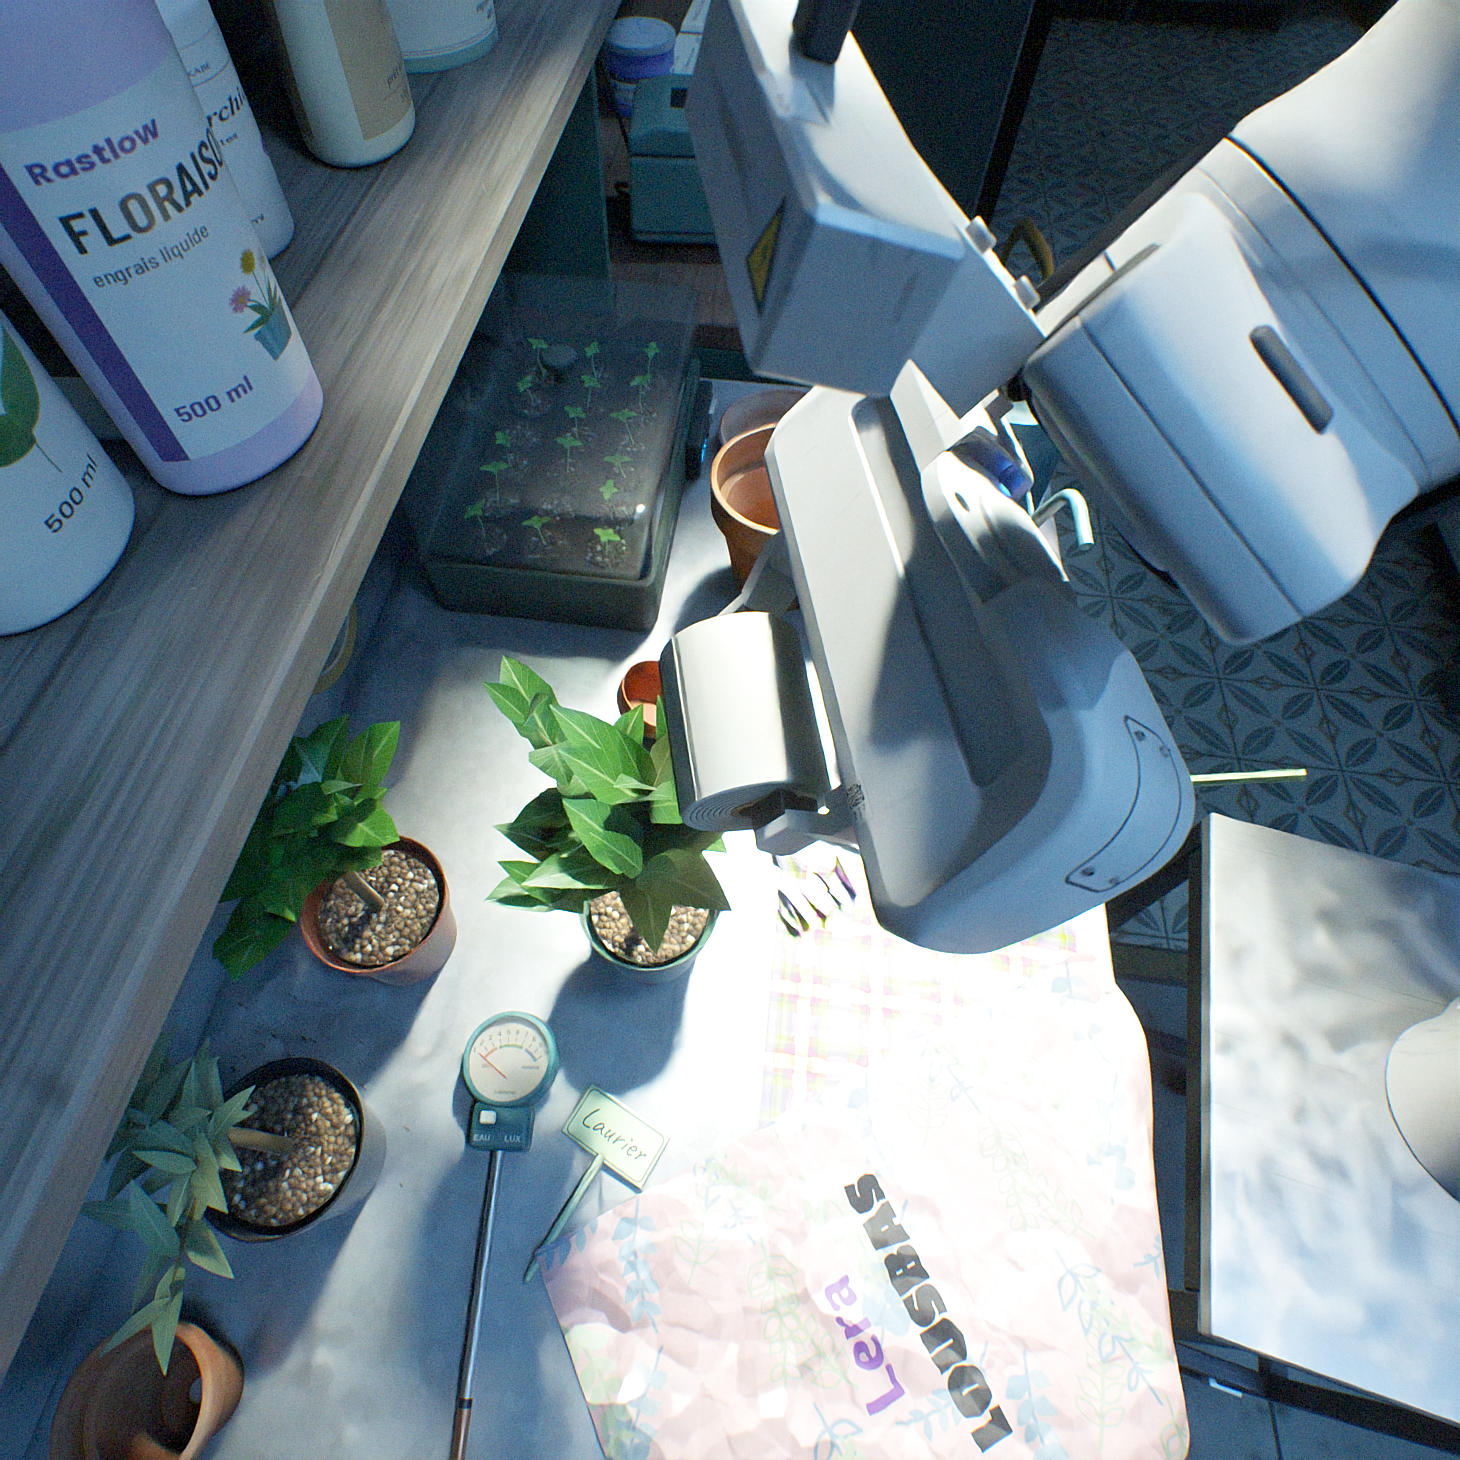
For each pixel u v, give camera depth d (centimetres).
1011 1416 43.7
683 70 115.8
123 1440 40.9
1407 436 15.4
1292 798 159.1
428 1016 54.6
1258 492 12.8
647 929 36.0
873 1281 46.8
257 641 25.3
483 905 58.5
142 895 21.1
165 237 22.4
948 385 17.0
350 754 37.2
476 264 36.1
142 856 21.7
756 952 56.8
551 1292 46.4
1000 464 24.7
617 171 103.7
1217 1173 58.0
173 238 22.6
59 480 24.0
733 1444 43.1
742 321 12.9
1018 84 166.1
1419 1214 56.7
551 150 44.2
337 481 28.9
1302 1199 57.2
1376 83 14.4
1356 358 14.8
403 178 39.7
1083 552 192.2
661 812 37.3
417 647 70.3
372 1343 45.6
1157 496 13.4
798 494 28.1
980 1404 44.0
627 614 69.0
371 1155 46.9
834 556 25.9
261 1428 43.7
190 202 22.6
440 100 43.9
